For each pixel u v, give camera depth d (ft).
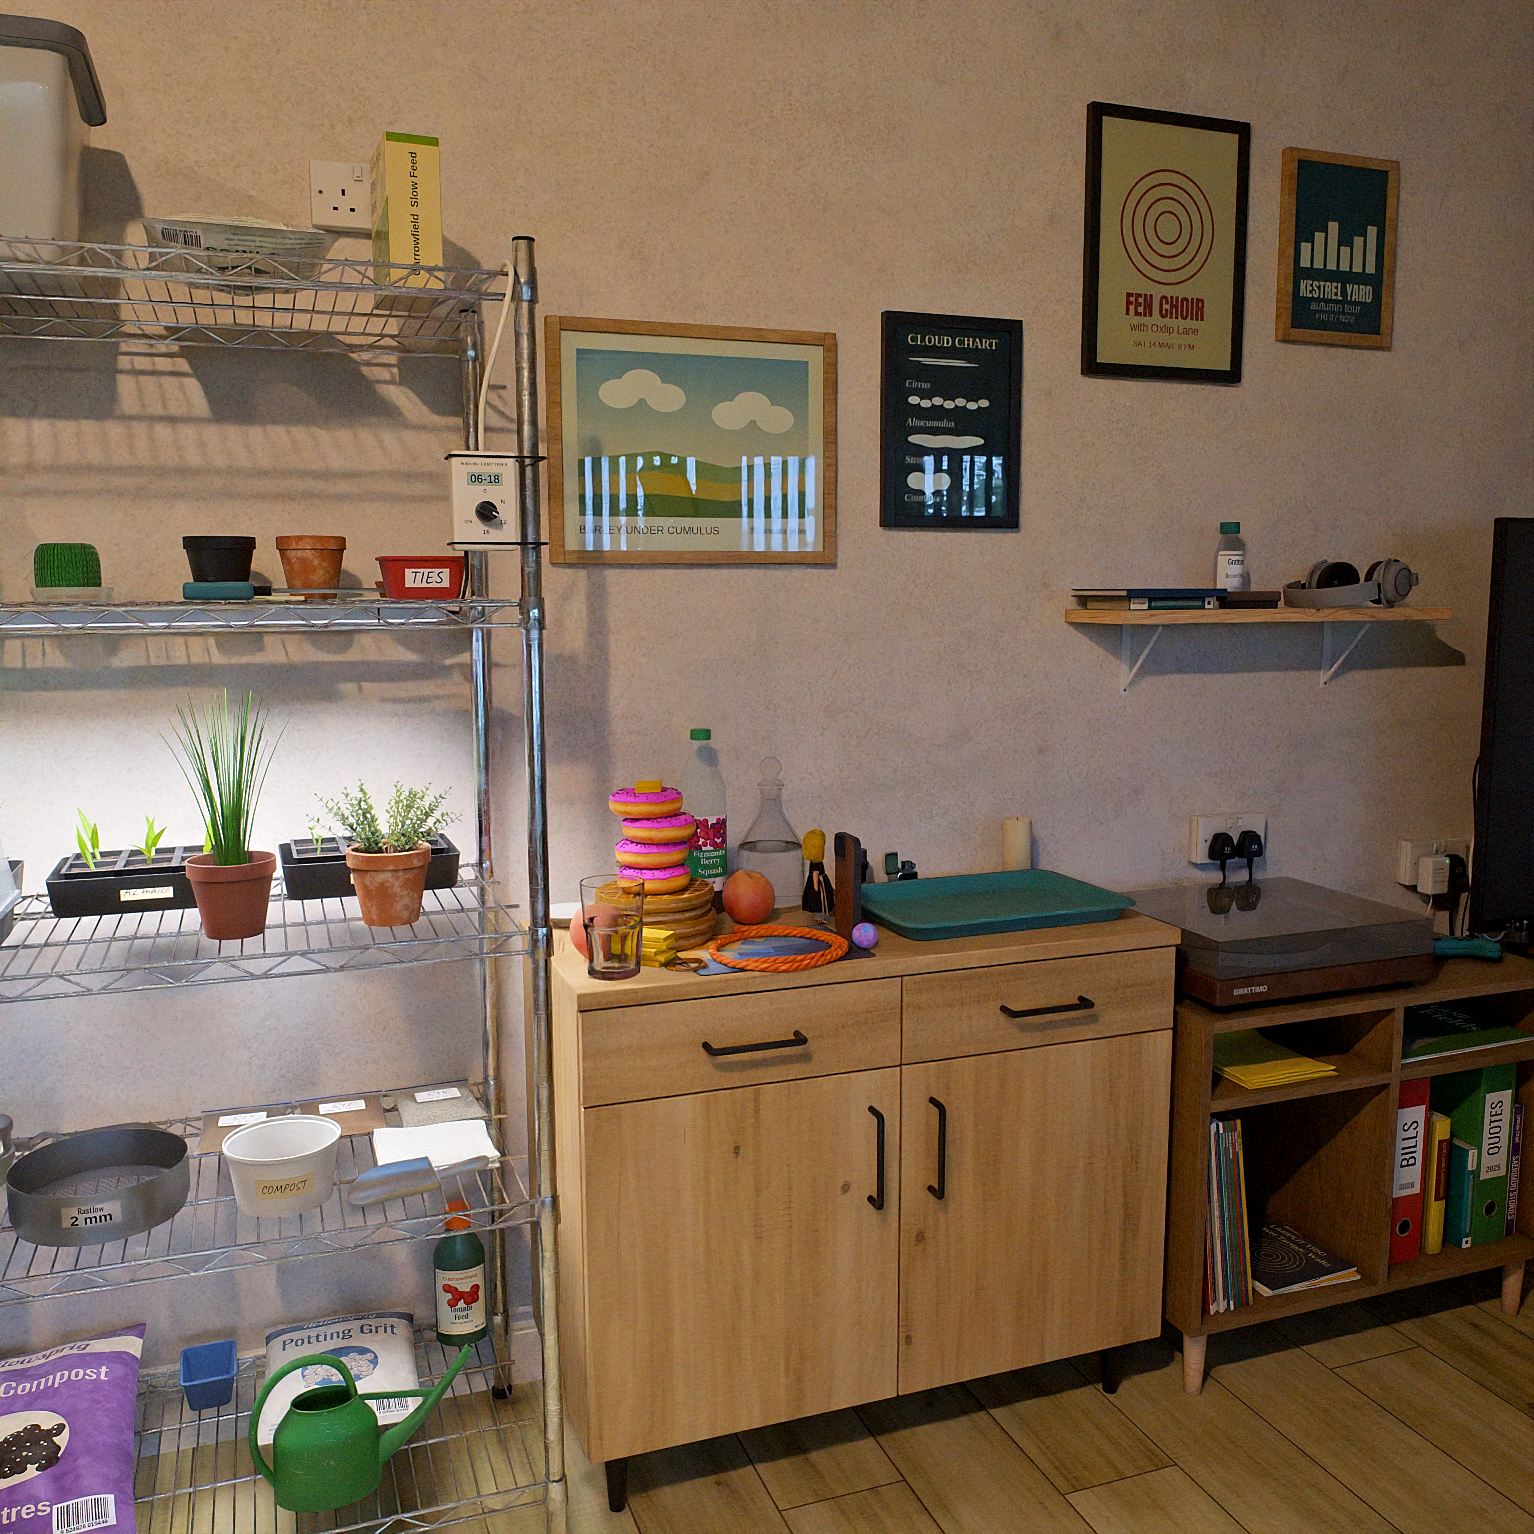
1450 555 8.676
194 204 6.005
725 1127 5.909
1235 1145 6.856
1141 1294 6.800
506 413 6.574
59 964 6.192
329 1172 5.442
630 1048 5.716
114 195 5.895
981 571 7.548
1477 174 8.388
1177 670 8.070
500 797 6.789
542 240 6.533
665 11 6.598
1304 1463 6.446
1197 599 7.510
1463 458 8.618
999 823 7.782
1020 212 7.367
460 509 4.982
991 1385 7.105
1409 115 8.161
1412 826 8.840
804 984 5.941
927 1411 6.883
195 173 5.992
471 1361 7.038
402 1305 6.932
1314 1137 7.616
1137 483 7.821
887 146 7.065
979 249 7.311
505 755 6.772
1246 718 8.283
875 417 7.225
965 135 7.205
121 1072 6.339
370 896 5.338
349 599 5.557
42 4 5.716
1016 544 7.602
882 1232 6.243
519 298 5.007
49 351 5.883
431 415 6.457
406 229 5.386
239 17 5.975
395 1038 6.756
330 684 6.449
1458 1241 7.606
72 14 5.757
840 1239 6.172
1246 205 7.769
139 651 6.149
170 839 6.290
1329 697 8.481
